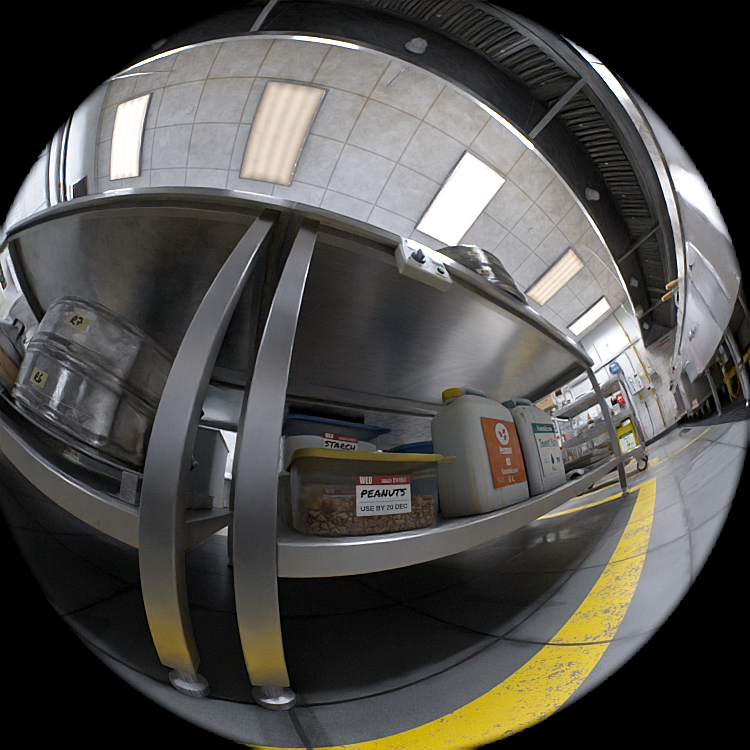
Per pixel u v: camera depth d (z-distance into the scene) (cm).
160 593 8.9
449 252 75.5
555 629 11.4
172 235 41.8
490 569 50.6
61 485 7.7
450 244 281.8
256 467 19.3
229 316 28.5
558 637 9.2
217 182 188.4
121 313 58.4
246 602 12.3
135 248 40.7
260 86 98.8
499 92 62.1
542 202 209.0
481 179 198.5
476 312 72.3
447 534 23.1
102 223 29.1
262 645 10.0
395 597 43.0
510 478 37.5
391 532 26.6
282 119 138.6
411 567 71.5
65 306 17.7
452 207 235.8
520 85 53.6
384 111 142.5
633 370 305.9
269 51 58.6
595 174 93.6
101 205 24.0
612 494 75.8
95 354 21.7
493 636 16.9
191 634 8.6
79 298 19.9
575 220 215.6
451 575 54.2
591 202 113.1
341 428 52.1
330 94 122.5
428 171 202.6
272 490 18.9
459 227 258.8
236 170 182.2
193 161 154.4
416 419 150.4
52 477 7.1
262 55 61.4
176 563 11.8
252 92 103.0
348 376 103.1
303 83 106.5
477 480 35.7
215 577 43.5
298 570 16.1
